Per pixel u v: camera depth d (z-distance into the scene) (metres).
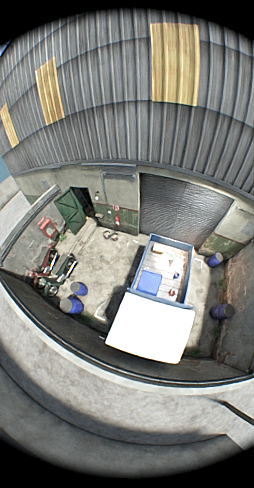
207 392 0.592
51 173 3.378
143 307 1.877
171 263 3.462
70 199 4.061
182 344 1.460
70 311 2.726
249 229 2.407
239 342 1.554
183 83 0.597
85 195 5.592
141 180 2.957
